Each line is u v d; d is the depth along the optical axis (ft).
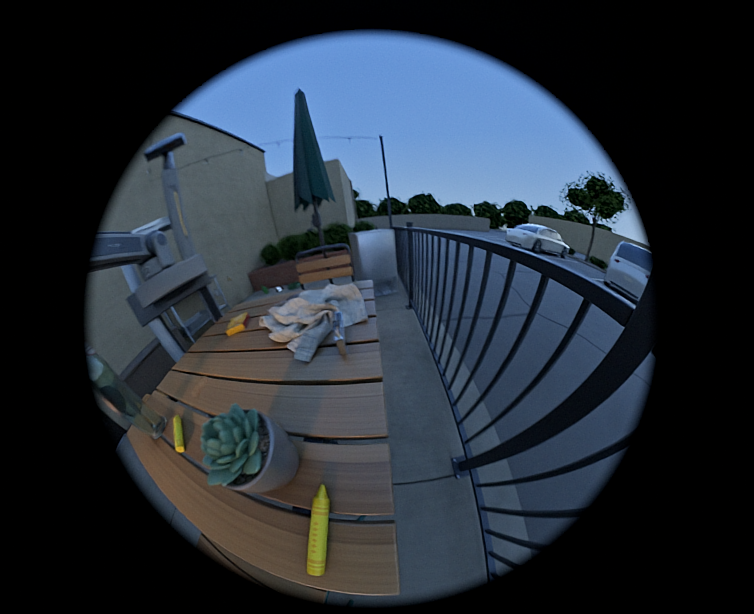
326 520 0.223
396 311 5.691
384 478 0.354
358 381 0.738
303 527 0.205
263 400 0.632
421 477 1.619
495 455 0.932
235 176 6.860
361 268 5.952
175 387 0.630
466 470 1.383
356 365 0.795
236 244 8.698
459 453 1.794
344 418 0.558
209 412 0.531
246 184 8.284
